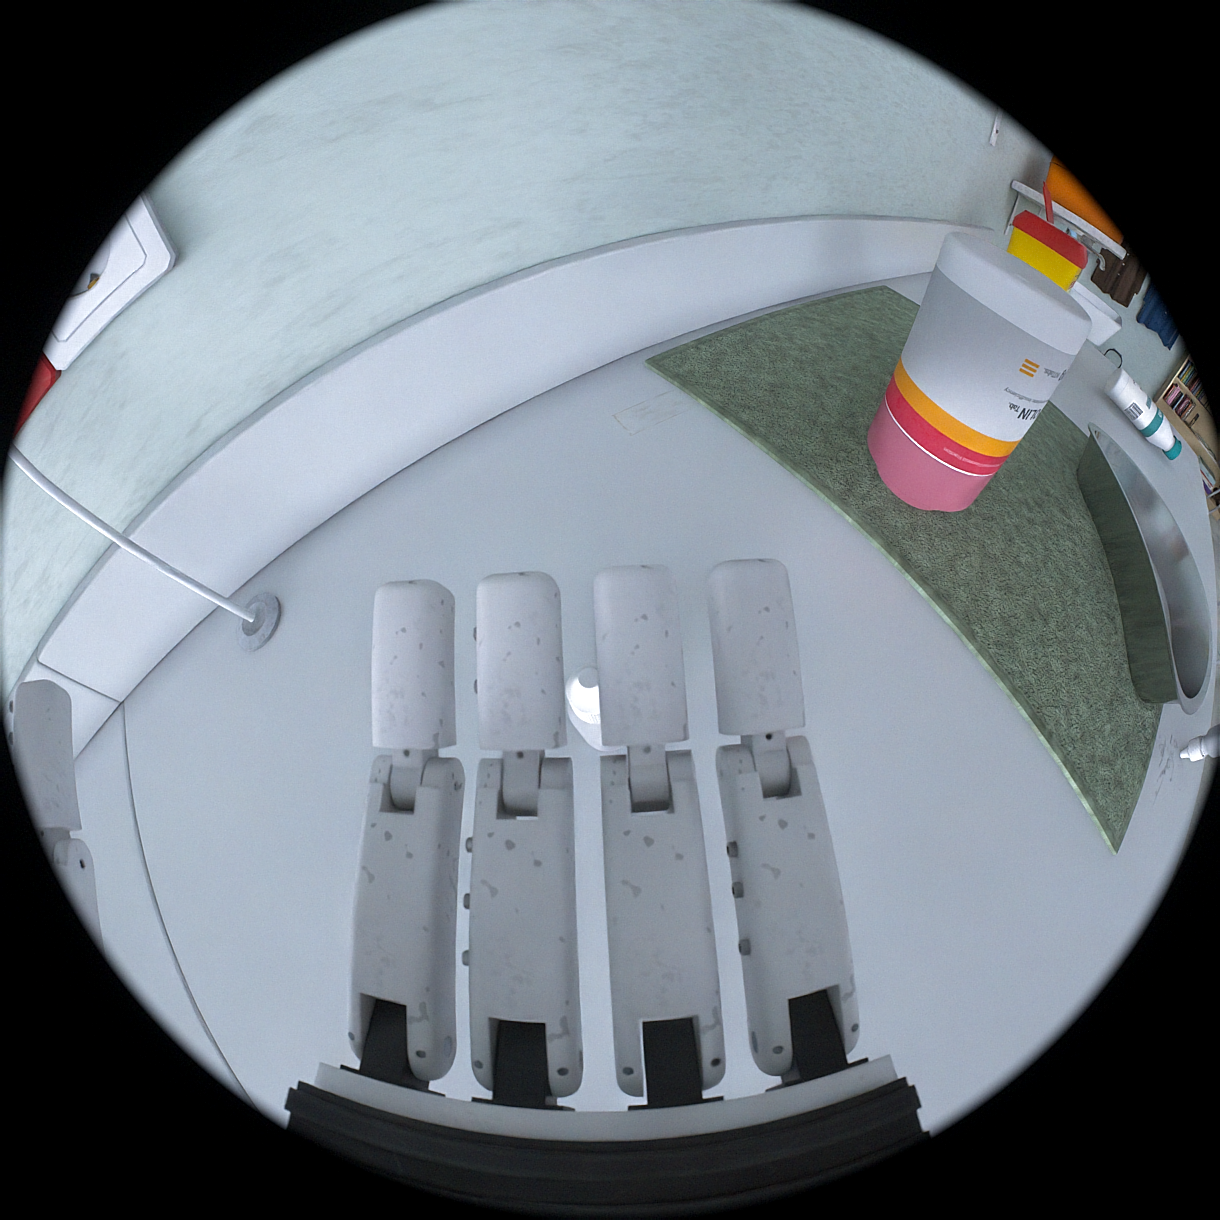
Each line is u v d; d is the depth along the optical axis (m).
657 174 0.205
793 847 0.054
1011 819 0.142
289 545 0.240
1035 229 0.293
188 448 0.163
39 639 0.123
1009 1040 0.081
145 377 0.118
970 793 0.153
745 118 0.184
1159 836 0.105
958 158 0.274
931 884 0.137
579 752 0.179
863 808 0.158
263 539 0.223
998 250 0.113
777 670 0.067
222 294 0.123
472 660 0.201
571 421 0.273
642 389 0.286
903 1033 0.103
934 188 0.314
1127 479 0.197
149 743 0.181
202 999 0.105
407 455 0.257
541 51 0.104
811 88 0.167
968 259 0.104
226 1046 0.092
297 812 0.167
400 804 0.064
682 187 0.221
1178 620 0.151
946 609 0.193
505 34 0.088
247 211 0.101
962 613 0.191
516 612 0.069
